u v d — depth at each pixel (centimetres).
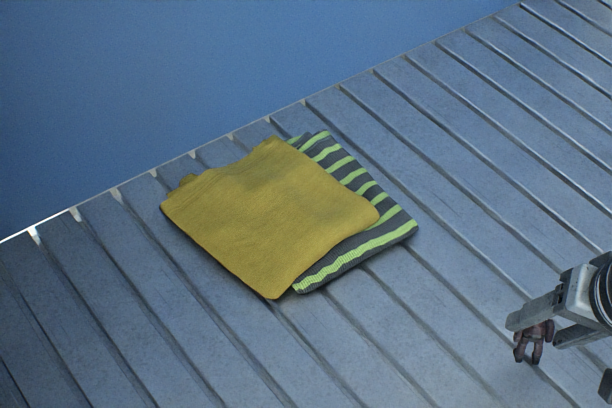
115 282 109.2
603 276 77.8
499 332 102.5
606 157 120.4
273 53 123.0
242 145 125.5
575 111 126.9
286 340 102.6
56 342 103.4
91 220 116.4
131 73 111.9
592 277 80.4
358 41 130.6
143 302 108.2
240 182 115.7
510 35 139.5
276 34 121.5
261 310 105.6
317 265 107.6
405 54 137.2
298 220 109.6
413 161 121.3
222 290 107.8
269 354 101.4
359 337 102.4
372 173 120.0
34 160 110.7
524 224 112.8
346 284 107.7
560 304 82.2
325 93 131.5
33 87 105.0
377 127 126.1
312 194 113.8
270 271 106.4
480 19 156.2
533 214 113.9
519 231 112.1
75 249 113.1
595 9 143.9
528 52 136.5
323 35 126.2
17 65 102.2
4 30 98.7
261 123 127.6
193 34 113.9
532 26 141.0
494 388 97.0
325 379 98.8
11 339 103.9
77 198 117.8
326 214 110.2
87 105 110.8
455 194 116.8
